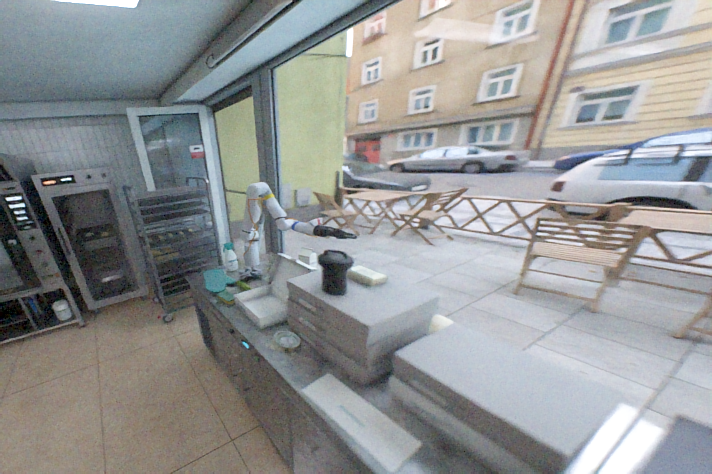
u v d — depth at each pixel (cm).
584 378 56.4
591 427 47.4
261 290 130.6
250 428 133.4
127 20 124.7
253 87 182.7
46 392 170.0
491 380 58.3
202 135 256.4
